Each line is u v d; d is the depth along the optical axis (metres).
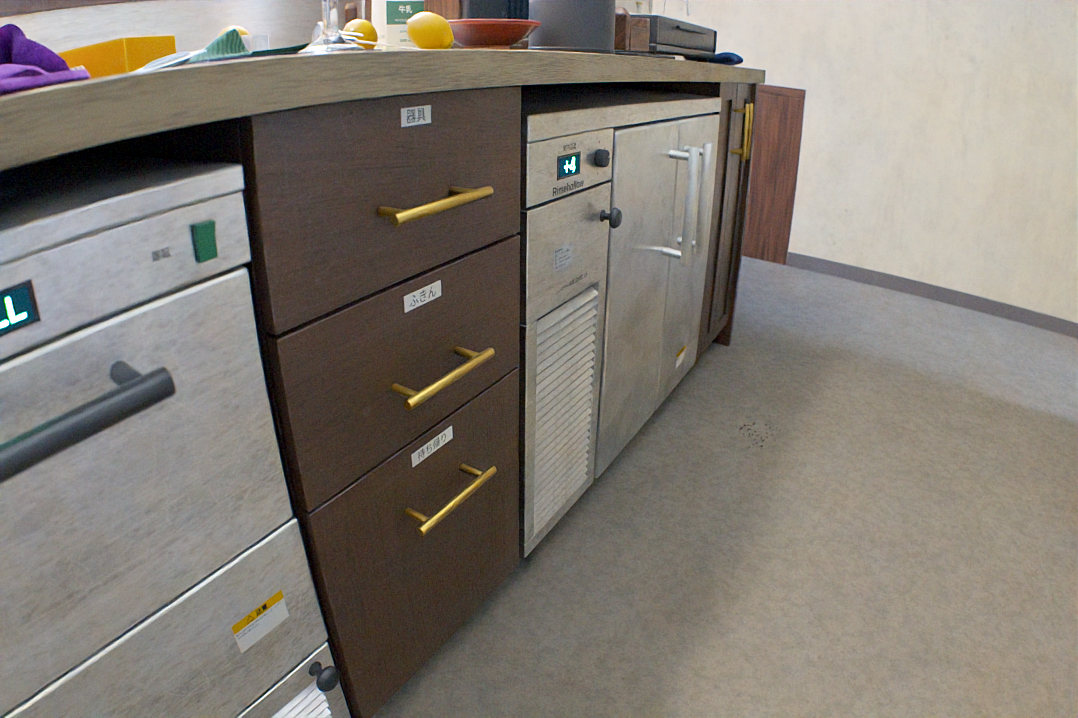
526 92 1.284
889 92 2.387
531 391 0.956
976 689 0.827
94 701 0.412
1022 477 1.358
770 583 1.121
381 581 0.736
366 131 0.566
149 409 0.440
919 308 2.463
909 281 2.605
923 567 1.118
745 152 1.645
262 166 0.477
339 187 0.555
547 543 1.239
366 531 0.693
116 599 0.430
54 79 0.300
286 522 0.601
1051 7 1.843
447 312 0.740
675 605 1.083
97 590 0.413
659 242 1.288
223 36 0.563
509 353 0.883
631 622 1.050
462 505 0.863
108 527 0.419
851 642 0.970
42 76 0.293
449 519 0.842
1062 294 2.196
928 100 2.301
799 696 0.880
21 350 0.339
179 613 0.491
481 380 0.836
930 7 2.152
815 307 2.433
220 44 0.558
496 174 0.762
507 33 0.812
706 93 1.501
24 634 0.353
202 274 0.461
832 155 2.628
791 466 1.467
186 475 0.481
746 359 1.999
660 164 1.203
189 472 0.484
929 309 2.456
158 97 0.352
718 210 1.701
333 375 0.602
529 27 0.823
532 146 0.809
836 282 2.726
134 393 0.372
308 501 0.604
